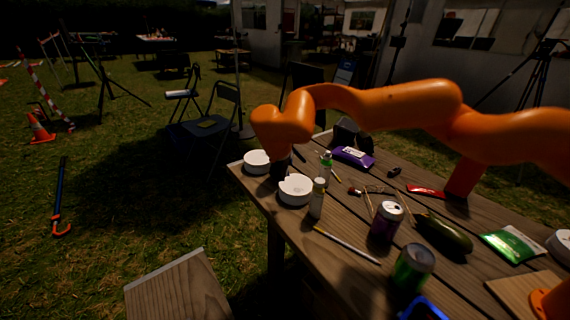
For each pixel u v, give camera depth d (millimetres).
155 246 1386
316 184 617
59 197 1685
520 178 2035
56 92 3976
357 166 944
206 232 1490
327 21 10194
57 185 1806
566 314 419
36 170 1997
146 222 1545
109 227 1483
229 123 1860
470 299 491
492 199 1879
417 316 441
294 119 444
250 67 6243
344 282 515
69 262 1268
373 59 3731
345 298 485
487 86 2822
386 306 474
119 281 1197
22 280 1166
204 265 834
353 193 787
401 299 487
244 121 3137
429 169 2243
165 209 1655
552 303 443
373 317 455
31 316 1045
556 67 2336
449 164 2338
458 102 352
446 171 2222
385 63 3800
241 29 7353
